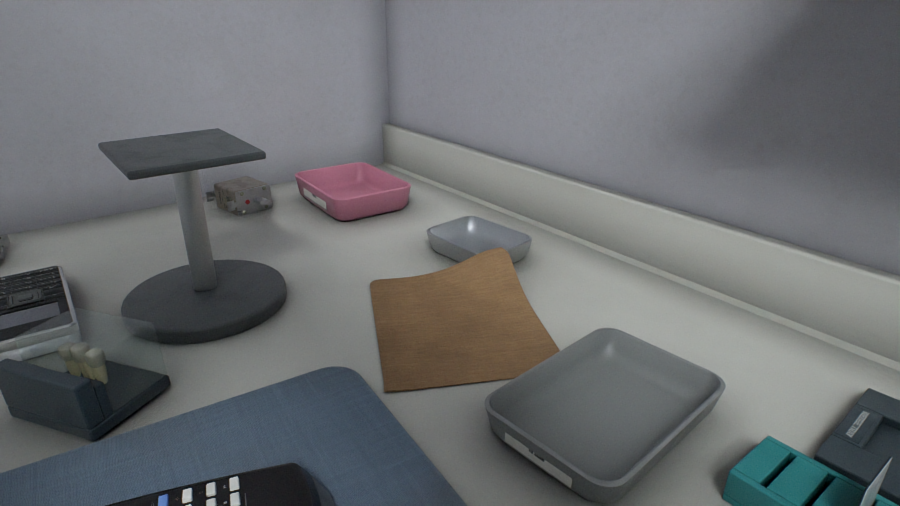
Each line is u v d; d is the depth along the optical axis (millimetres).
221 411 344
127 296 456
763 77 432
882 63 373
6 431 332
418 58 757
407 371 386
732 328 443
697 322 451
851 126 395
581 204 583
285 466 276
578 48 556
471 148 711
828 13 390
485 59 659
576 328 441
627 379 378
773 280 450
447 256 554
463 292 488
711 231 480
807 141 419
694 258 499
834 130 404
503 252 510
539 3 579
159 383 357
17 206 601
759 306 464
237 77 696
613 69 531
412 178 800
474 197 715
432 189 755
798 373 391
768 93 432
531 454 304
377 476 299
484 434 334
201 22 652
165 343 417
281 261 547
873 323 403
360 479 297
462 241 588
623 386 371
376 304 469
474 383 377
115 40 607
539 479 303
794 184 433
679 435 311
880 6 367
